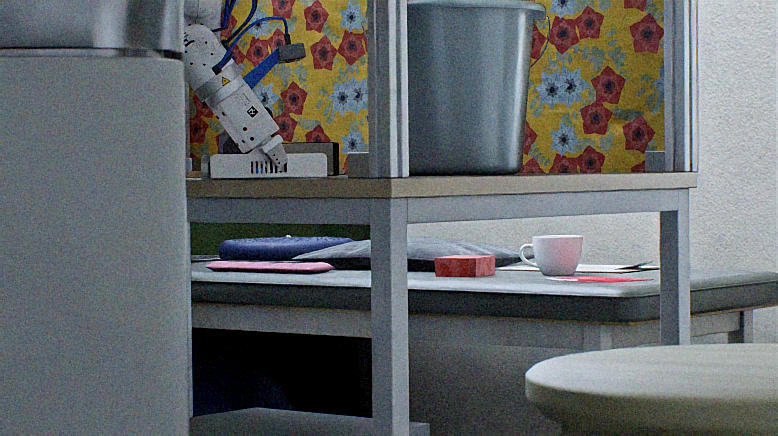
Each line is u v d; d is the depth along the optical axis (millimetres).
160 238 1105
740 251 4127
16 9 1078
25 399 1084
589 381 930
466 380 4580
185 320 1132
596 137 3424
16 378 1083
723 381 924
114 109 1087
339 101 3791
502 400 4518
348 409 4742
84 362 1087
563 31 3461
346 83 3779
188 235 4036
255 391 4433
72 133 1083
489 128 3052
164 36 1107
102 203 1086
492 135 3056
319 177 2979
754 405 857
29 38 1079
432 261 4052
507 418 4511
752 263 4110
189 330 4040
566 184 2994
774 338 4084
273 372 4883
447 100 3038
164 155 1108
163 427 1109
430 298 3759
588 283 3627
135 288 1094
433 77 3039
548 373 967
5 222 1080
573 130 3454
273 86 3898
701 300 3675
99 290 1087
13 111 1079
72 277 1085
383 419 2696
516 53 3070
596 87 3421
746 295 3813
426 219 2740
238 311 4118
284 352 4854
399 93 2680
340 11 3783
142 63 1095
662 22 3334
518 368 4488
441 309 3746
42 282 1084
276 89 3893
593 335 3564
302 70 3848
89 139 1084
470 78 3034
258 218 2831
